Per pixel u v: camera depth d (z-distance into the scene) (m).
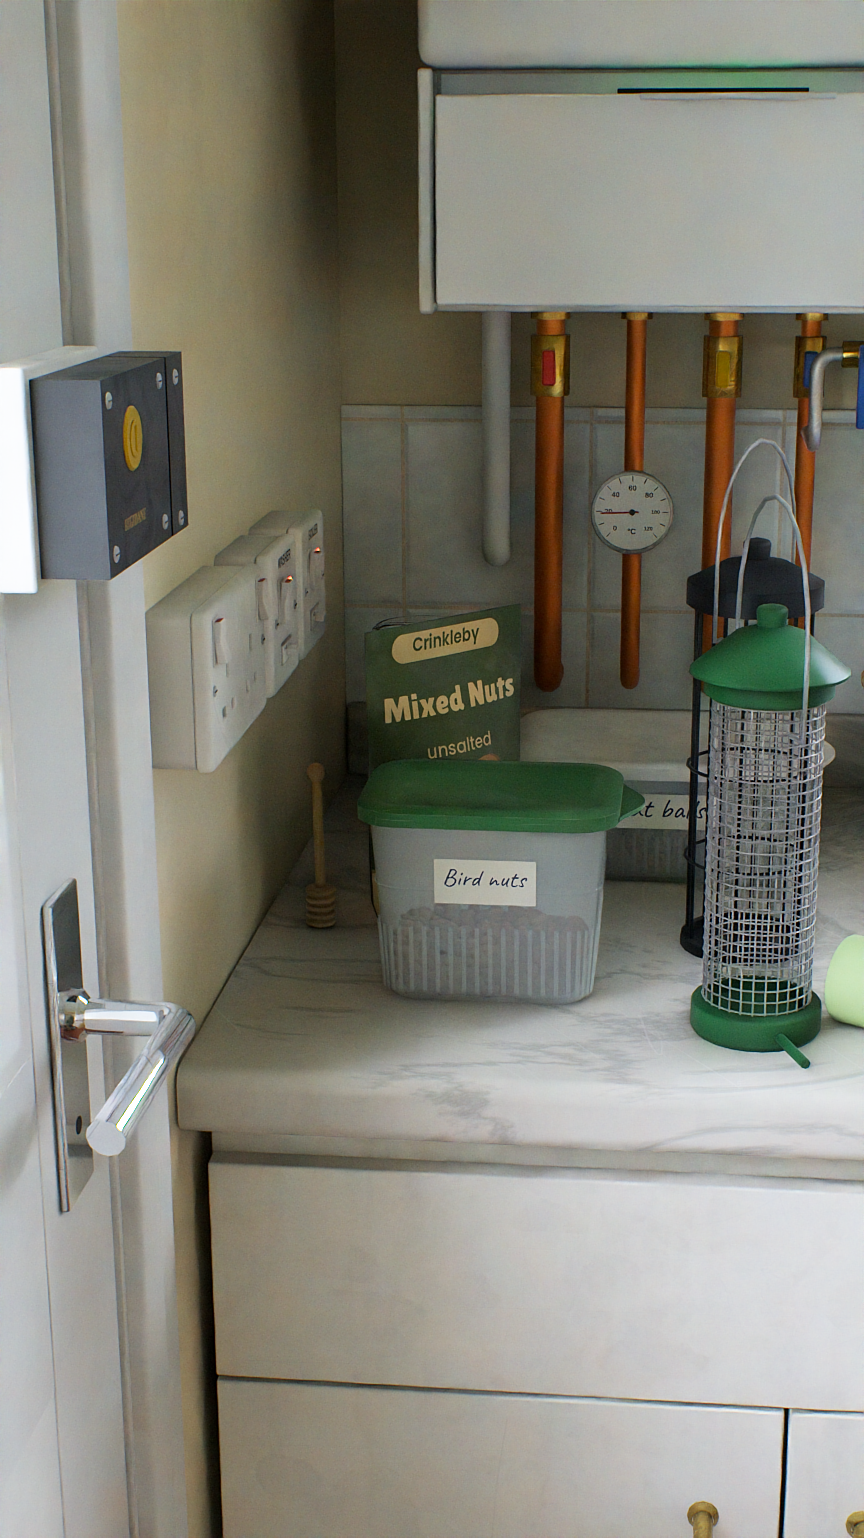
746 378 1.633
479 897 1.234
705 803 1.445
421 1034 1.219
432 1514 1.265
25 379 0.830
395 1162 1.212
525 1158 1.211
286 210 1.424
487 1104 1.155
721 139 1.300
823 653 1.148
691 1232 1.193
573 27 1.290
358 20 1.586
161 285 1.095
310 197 1.511
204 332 1.195
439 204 1.329
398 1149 1.218
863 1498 1.231
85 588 0.973
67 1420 0.990
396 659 1.347
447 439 1.663
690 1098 1.144
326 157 1.571
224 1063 1.179
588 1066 1.175
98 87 0.925
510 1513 1.259
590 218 1.321
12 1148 0.896
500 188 1.322
